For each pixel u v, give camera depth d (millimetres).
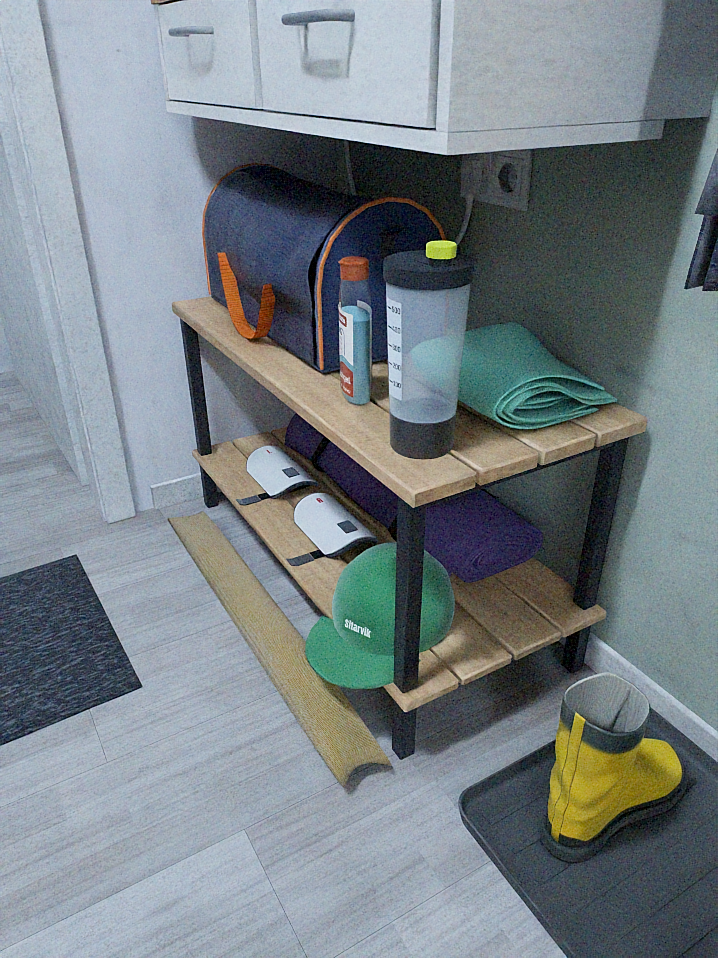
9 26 1095
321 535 1231
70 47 1158
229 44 948
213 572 1299
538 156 996
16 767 1009
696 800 950
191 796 967
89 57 1177
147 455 1535
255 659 1188
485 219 1122
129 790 976
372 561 1033
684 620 986
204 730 1063
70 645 1214
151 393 1479
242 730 1062
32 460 1791
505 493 1260
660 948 792
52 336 1493
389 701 1108
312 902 844
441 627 1022
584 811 830
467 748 1032
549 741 1041
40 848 905
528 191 1025
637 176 870
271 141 1382
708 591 938
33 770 1005
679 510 945
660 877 861
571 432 892
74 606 1301
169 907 840
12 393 2158
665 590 1001
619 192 898
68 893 855
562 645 1212
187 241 1384
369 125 724
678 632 1000
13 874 876
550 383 875
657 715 1047
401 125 700
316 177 1458
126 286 1362
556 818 858
